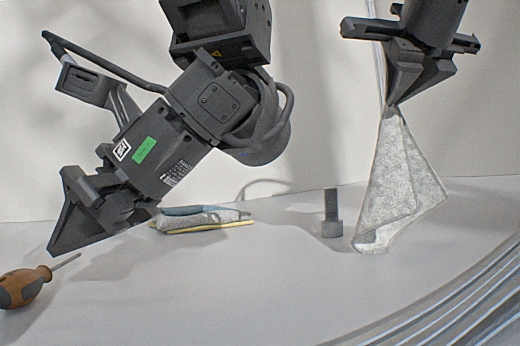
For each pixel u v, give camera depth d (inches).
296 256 18.73
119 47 37.24
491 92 30.56
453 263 12.96
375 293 12.41
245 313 12.63
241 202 38.44
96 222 12.99
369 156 44.39
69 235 13.35
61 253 13.37
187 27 14.11
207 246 22.57
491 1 28.78
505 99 28.72
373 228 15.75
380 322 10.02
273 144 14.68
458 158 35.15
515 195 19.95
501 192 22.47
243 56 14.17
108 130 36.39
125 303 14.28
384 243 17.67
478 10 30.86
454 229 17.68
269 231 24.91
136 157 12.77
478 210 19.92
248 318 12.18
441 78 14.11
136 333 11.55
